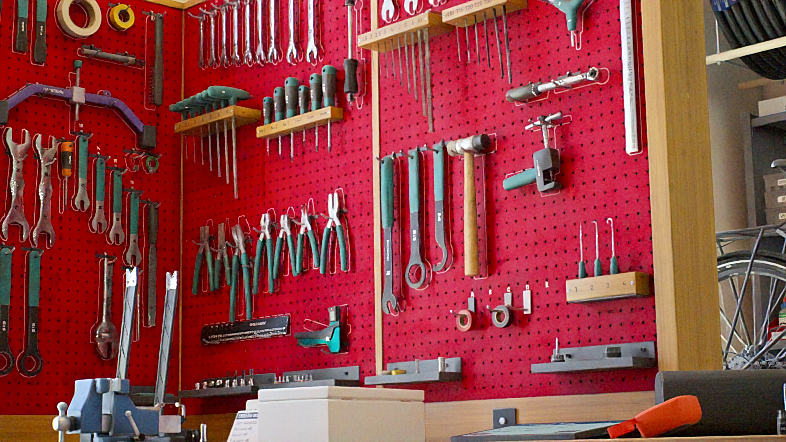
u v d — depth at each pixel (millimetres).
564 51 2787
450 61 3022
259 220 3457
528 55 2857
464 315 2874
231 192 3554
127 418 2864
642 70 2640
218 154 3501
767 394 2128
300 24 3419
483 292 2880
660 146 2560
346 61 3211
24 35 3437
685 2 2652
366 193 3176
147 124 3670
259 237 3450
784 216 5581
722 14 5342
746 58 5401
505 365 2814
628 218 2628
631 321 2598
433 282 2989
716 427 2130
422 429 2664
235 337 3461
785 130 5932
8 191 3367
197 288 3596
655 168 2563
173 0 3982
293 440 2485
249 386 3295
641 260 2596
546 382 2732
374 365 3097
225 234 3554
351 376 3144
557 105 2786
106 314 3486
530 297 2781
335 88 3273
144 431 2887
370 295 3131
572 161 2744
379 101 3176
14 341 3326
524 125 2845
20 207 3370
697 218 2583
